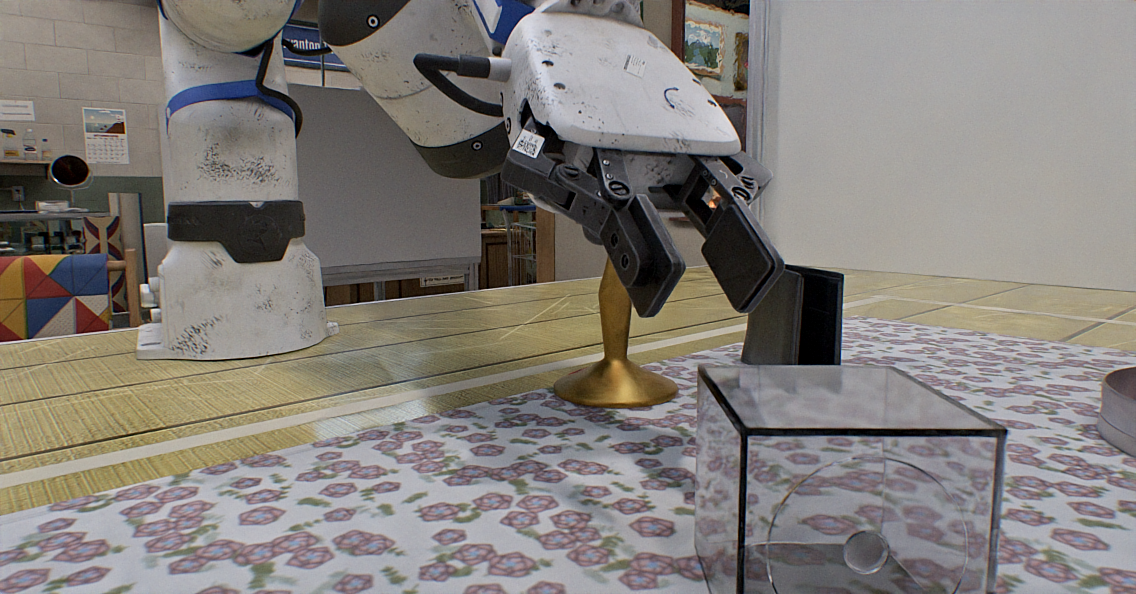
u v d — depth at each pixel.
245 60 0.682
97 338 0.733
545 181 0.292
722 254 0.309
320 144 2.845
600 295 0.509
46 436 0.434
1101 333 0.736
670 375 0.567
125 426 0.451
